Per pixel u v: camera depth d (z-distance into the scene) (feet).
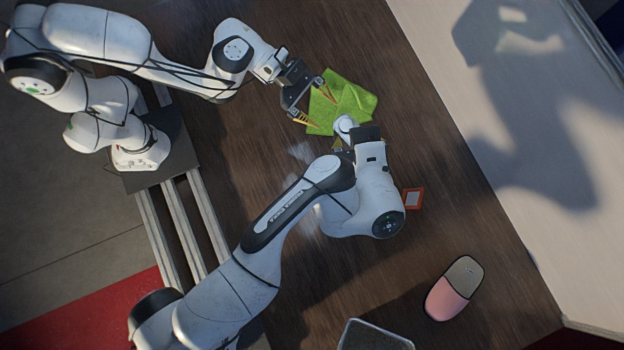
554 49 2.932
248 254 2.029
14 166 7.598
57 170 7.587
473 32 3.787
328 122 4.892
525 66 3.301
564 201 3.547
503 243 4.550
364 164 2.554
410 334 4.294
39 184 7.515
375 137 2.636
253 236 2.039
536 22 2.989
